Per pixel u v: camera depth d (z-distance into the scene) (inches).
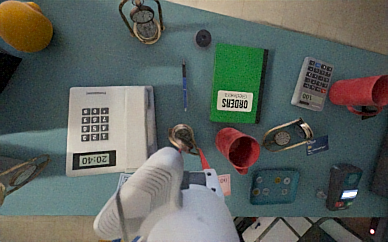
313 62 16.04
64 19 12.62
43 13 12.34
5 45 12.26
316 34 54.21
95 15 12.91
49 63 12.91
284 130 16.42
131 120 11.53
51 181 14.31
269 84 16.28
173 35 14.10
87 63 13.34
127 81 14.06
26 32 10.32
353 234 37.31
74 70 13.27
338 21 54.79
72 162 11.85
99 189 15.12
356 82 15.16
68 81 13.32
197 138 15.92
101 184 15.07
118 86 13.39
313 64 16.06
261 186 17.84
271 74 16.15
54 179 14.33
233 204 17.79
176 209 4.11
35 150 13.71
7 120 13.04
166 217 4.09
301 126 15.65
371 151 19.87
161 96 14.73
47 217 49.06
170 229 3.67
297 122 16.55
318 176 19.12
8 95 12.79
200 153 10.74
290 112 17.17
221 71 14.73
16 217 47.61
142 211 4.12
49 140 13.77
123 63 13.79
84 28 12.93
